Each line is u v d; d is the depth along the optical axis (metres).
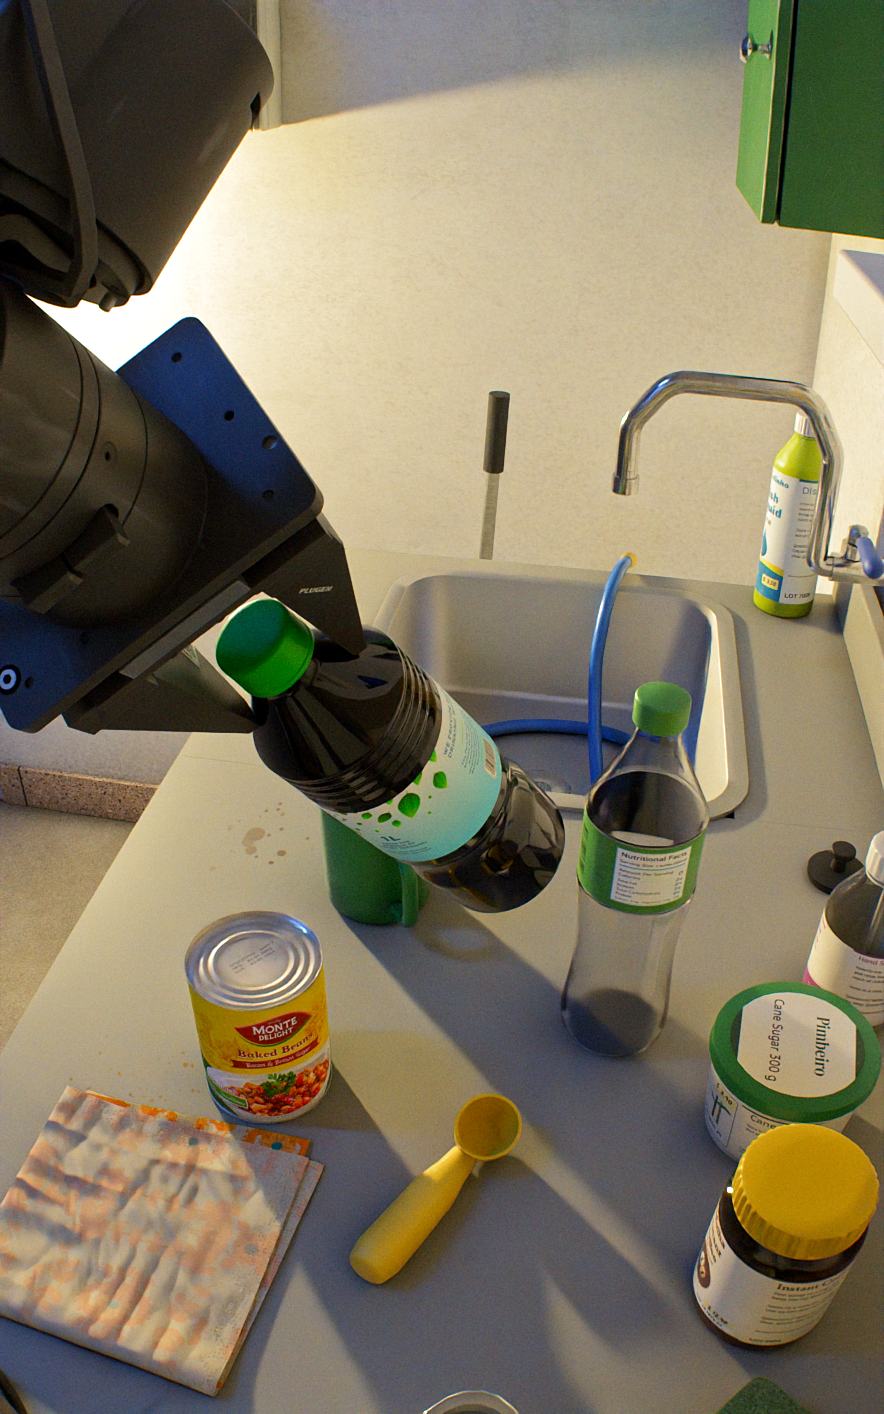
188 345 0.293
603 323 1.586
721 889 0.799
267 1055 0.591
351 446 1.762
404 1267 0.547
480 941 0.755
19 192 0.194
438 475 1.763
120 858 0.821
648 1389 0.485
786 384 0.854
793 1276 0.535
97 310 1.705
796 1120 0.551
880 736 0.923
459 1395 0.296
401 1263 0.535
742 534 1.722
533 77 1.411
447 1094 0.646
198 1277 0.532
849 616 1.093
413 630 1.214
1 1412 0.349
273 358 1.703
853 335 1.291
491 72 1.416
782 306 1.521
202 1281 0.530
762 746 0.951
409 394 1.699
